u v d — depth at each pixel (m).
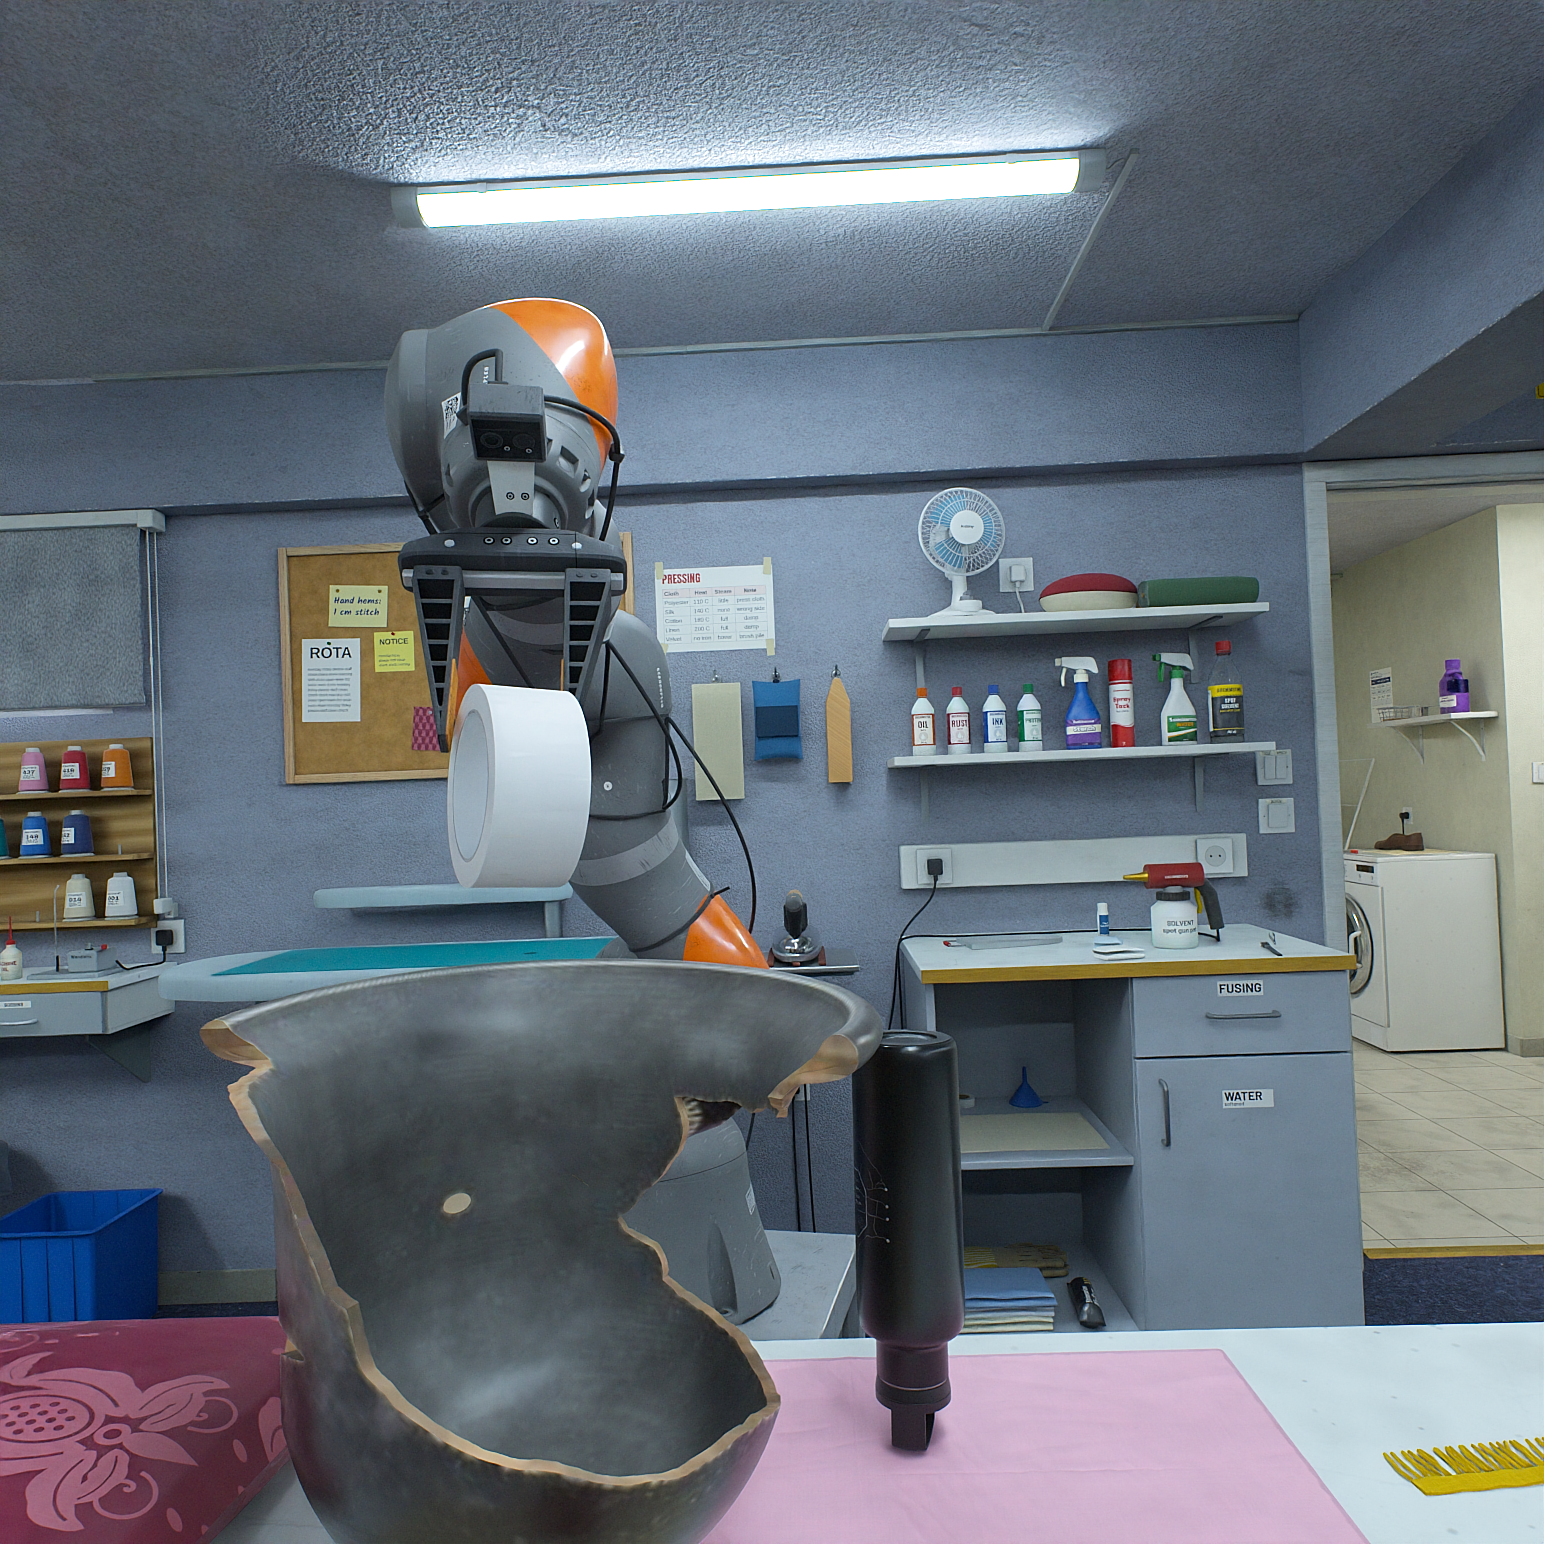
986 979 2.181
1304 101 1.802
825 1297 1.290
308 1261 0.467
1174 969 2.171
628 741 1.147
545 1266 0.679
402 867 2.765
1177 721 2.572
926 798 2.724
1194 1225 2.178
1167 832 2.714
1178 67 1.702
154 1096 2.775
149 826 2.771
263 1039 0.585
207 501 2.710
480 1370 0.643
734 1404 0.600
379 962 2.317
